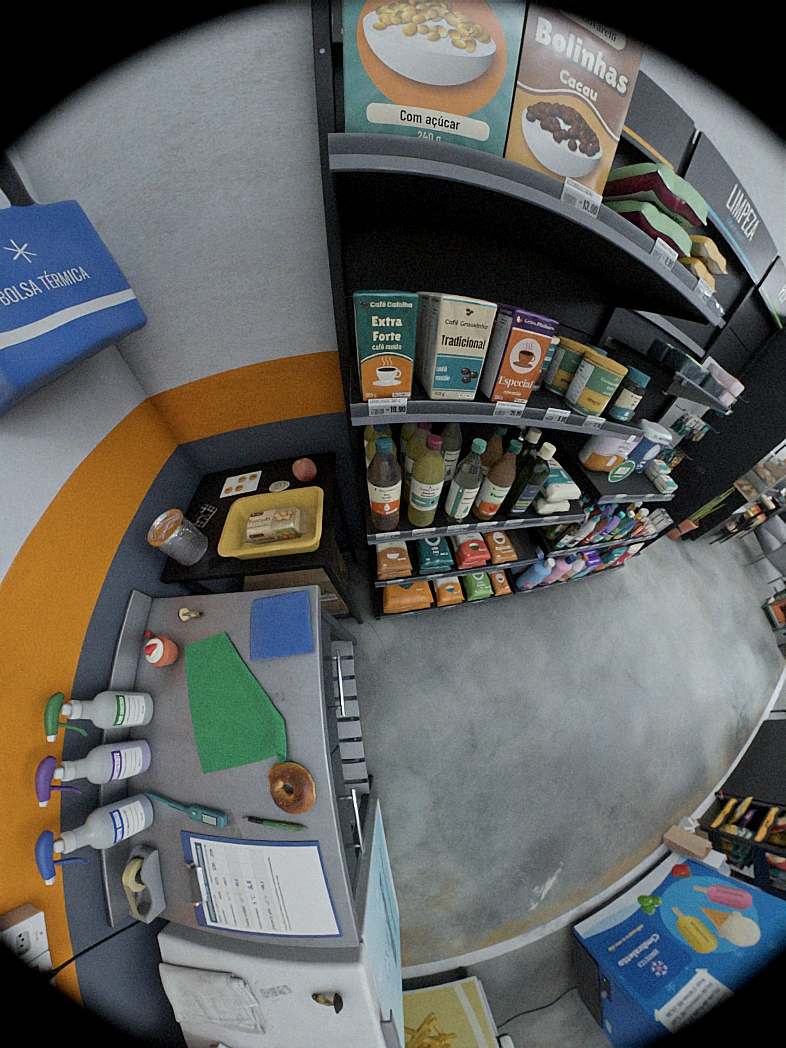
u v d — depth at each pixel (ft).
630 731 2.950
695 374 1.003
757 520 4.471
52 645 0.627
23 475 0.506
